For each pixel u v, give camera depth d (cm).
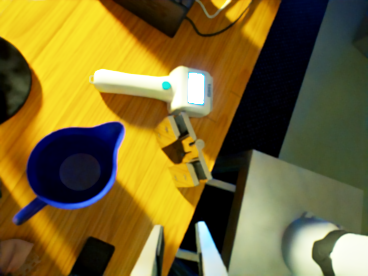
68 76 41.9
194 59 50.8
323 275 56.2
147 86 42.5
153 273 12.5
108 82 40.8
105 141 32.8
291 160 172.1
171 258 42.5
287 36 191.5
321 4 212.3
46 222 37.2
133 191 42.3
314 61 197.2
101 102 43.0
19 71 39.0
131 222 41.3
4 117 36.9
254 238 63.0
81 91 42.2
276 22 190.1
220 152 154.2
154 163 44.3
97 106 42.7
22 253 34.3
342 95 201.5
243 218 62.9
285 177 69.5
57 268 36.6
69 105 41.2
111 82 40.9
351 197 76.8
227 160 80.3
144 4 43.7
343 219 74.1
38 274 35.7
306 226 64.0
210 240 14.5
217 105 50.8
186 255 122.4
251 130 164.8
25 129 38.4
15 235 35.6
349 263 49.5
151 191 43.3
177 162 45.8
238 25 56.3
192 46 51.2
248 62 55.4
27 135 38.3
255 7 59.1
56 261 36.8
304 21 201.1
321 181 73.7
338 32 213.8
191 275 77.2
